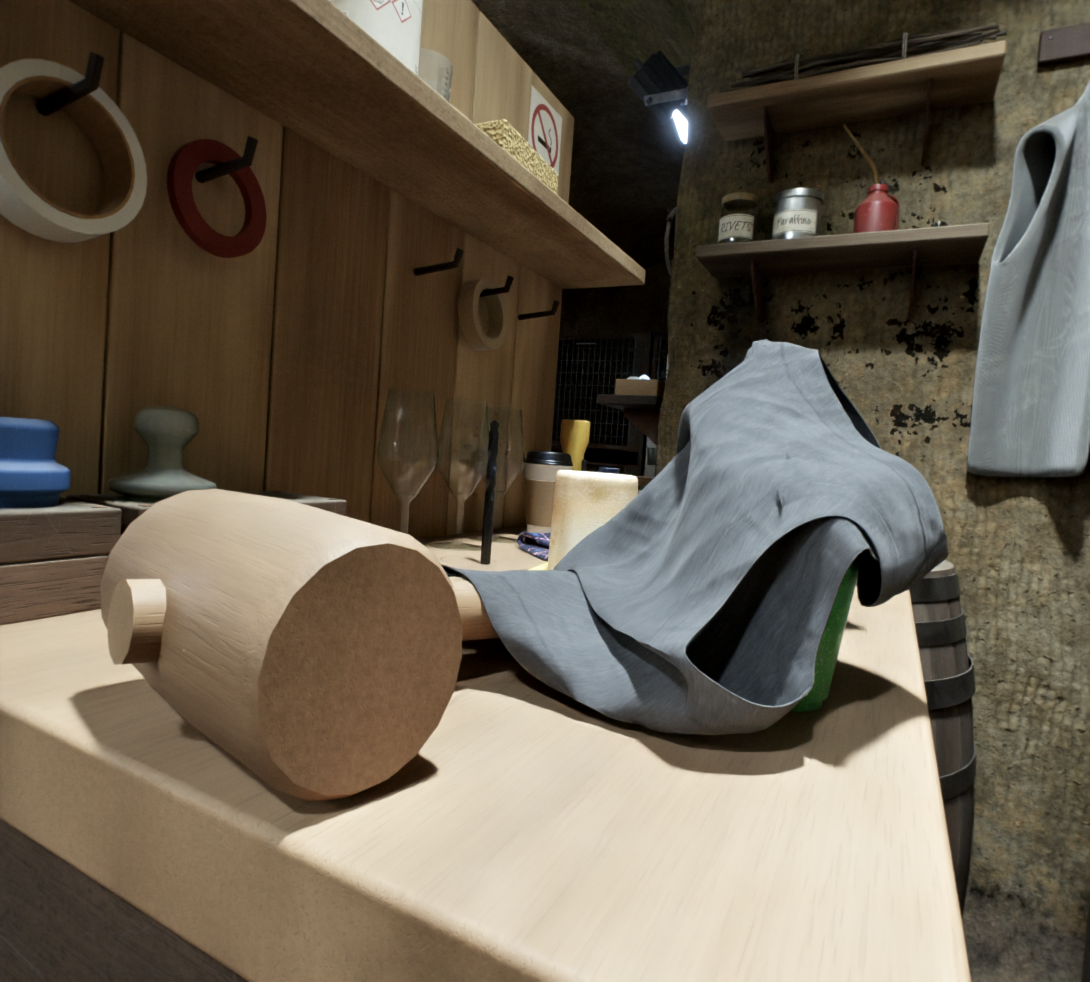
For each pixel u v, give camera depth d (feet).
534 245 2.845
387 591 0.674
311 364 2.085
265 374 1.937
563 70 11.792
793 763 0.852
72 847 0.772
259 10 1.399
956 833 3.322
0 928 1.000
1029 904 4.528
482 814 0.676
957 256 4.541
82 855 0.762
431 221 2.550
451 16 2.559
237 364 1.853
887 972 0.503
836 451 1.042
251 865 0.627
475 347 2.754
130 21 1.471
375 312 2.319
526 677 1.097
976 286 4.675
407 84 1.700
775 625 0.945
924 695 1.180
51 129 1.411
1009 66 4.588
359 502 2.323
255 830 0.628
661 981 0.477
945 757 3.267
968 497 4.679
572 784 0.752
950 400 4.735
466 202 2.406
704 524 1.000
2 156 1.234
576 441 3.230
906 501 1.004
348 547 0.642
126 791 0.721
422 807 0.680
